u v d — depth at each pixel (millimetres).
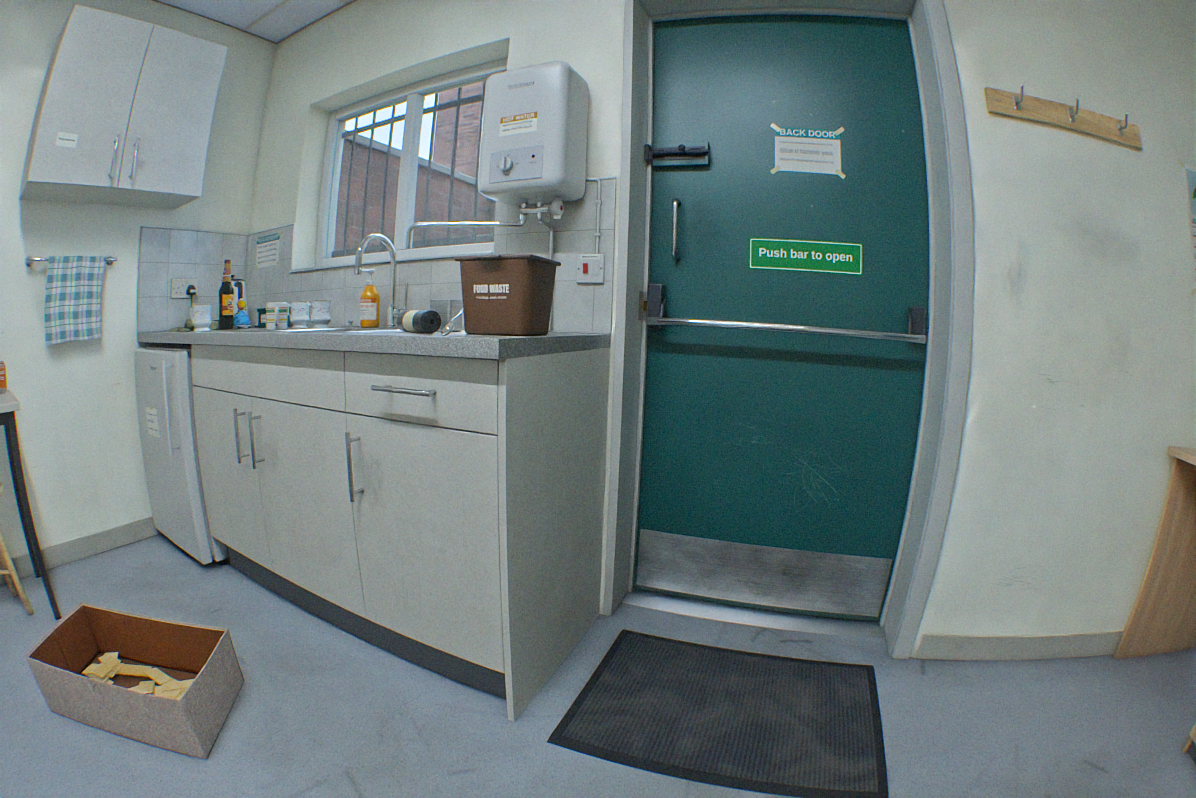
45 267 1167
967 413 1168
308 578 1324
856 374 1453
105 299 1467
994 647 1156
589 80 1446
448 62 1690
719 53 1469
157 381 1514
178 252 1782
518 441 1050
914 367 1381
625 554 1709
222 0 1464
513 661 1084
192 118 1472
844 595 1525
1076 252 979
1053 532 1077
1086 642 1014
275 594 1520
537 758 978
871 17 1252
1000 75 984
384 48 1729
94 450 1458
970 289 1117
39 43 817
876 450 1451
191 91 1426
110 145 1161
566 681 1276
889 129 1309
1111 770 549
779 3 1316
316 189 2073
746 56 1438
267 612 1400
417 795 820
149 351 1532
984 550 1171
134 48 1109
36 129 856
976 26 979
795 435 1543
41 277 1157
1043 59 908
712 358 1614
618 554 1632
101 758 581
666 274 1636
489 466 1023
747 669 1311
